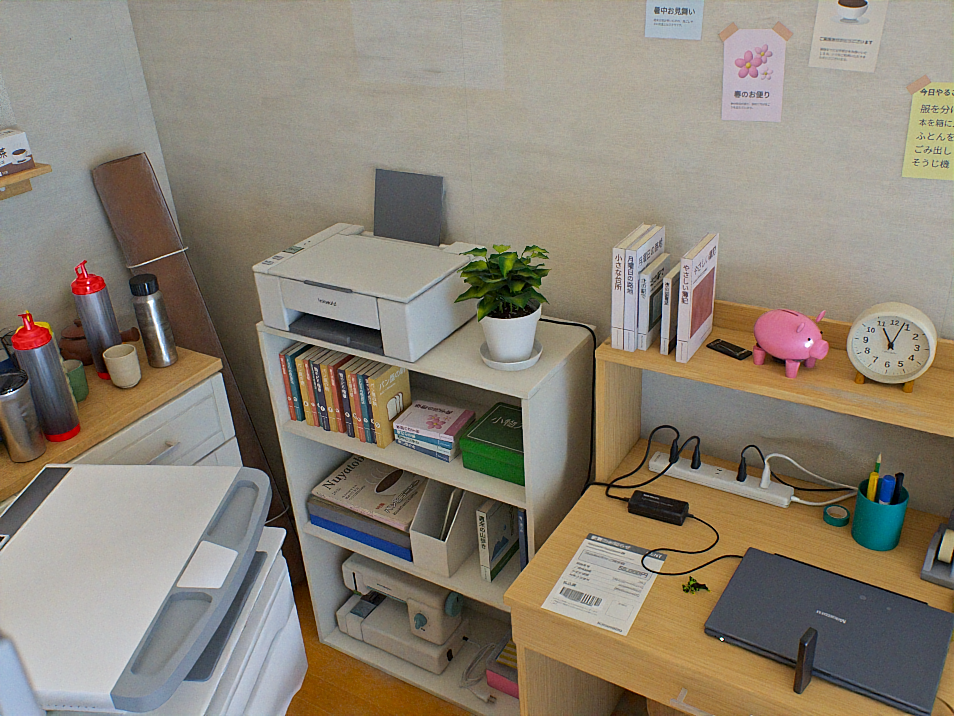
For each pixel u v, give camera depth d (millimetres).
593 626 1433
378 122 1936
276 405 2044
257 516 1378
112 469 1497
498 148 1804
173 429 1971
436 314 1770
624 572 1537
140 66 2254
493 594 1963
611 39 1581
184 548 1303
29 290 2121
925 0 1306
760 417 1756
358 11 1838
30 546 1330
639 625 1429
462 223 1936
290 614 1541
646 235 1581
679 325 1531
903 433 1614
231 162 2237
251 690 1361
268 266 1857
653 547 1589
